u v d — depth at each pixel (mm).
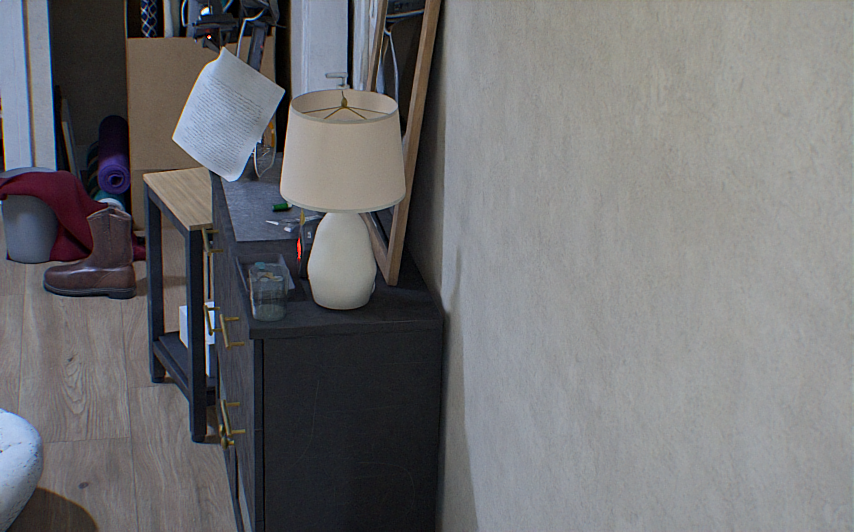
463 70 3201
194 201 4499
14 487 3915
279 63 6254
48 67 5672
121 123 6405
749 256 1842
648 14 2136
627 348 2283
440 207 3471
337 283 3366
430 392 3452
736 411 1900
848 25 1578
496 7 2923
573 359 2546
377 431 3461
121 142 6186
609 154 2323
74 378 4911
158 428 4645
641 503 2253
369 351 3389
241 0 4526
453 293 3382
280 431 3416
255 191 4027
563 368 2603
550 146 2619
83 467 4432
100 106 6514
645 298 2198
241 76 4052
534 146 2714
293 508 3489
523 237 2810
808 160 1679
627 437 2300
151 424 4665
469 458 3303
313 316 3374
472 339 3229
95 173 6201
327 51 5400
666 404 2135
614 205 2311
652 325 2175
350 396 3418
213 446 4561
